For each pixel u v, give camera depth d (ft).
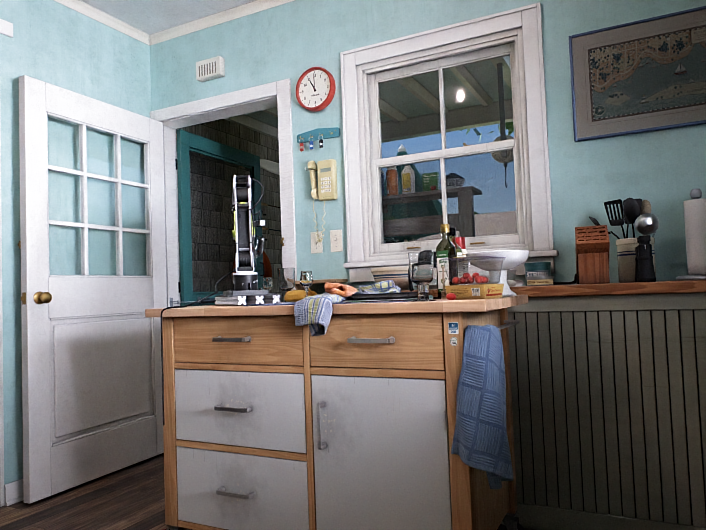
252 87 10.519
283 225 10.140
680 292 6.405
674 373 6.479
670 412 6.519
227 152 13.522
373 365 5.644
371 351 5.657
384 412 5.579
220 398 6.502
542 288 7.077
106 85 10.783
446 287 5.676
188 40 11.327
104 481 9.628
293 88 10.172
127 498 8.768
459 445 5.189
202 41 11.162
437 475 5.321
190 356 6.719
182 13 10.853
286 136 10.154
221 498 6.463
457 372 5.244
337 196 9.685
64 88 9.981
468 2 8.753
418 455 5.410
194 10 10.756
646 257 6.606
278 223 17.583
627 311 6.712
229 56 10.848
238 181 7.576
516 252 6.078
